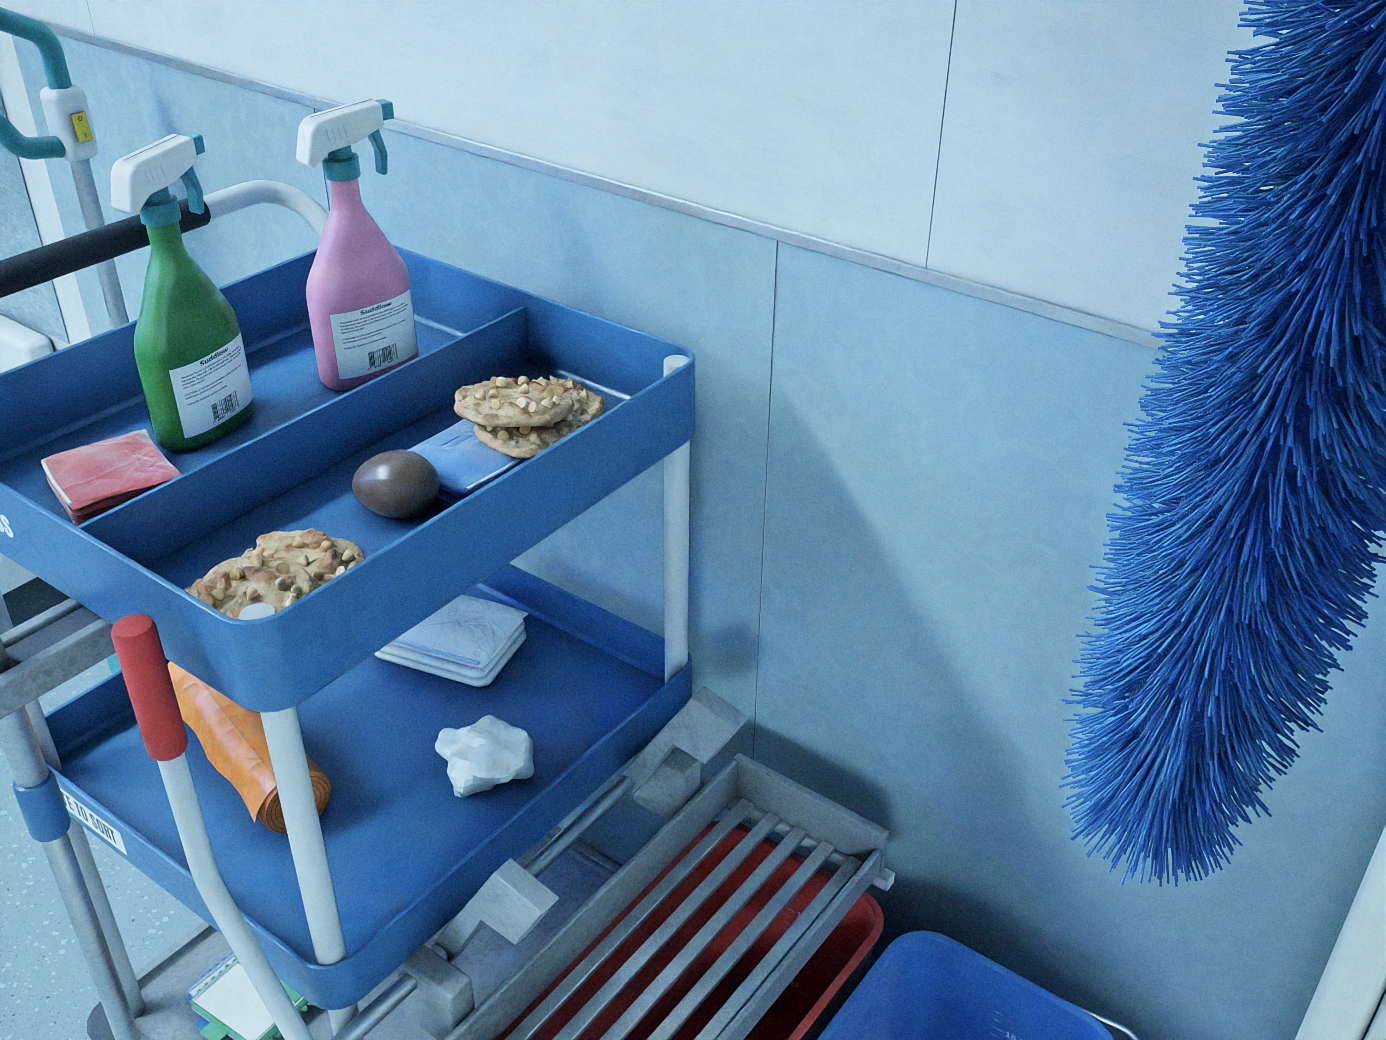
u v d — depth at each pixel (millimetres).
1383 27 335
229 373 1253
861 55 1106
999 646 1298
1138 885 1329
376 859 1288
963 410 1201
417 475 1126
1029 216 1081
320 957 1124
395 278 1323
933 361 1196
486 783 1349
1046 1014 1340
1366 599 1053
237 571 1028
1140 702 475
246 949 1094
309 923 1104
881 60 1097
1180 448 420
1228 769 474
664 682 1504
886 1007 1410
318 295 1288
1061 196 1057
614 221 1351
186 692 1391
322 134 1220
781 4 1129
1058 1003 1327
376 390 1242
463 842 1307
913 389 1223
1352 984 167
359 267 1292
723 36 1178
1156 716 455
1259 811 1203
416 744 1419
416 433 1282
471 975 1645
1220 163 382
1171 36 954
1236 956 1294
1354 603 432
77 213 1988
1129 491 456
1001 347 1148
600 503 1563
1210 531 407
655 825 1795
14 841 2049
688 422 1271
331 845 1302
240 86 1618
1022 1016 1362
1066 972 1446
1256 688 445
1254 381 393
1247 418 384
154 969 1636
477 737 1353
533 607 1604
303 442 1191
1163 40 958
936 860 1491
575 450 1139
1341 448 379
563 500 1150
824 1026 1374
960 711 1368
